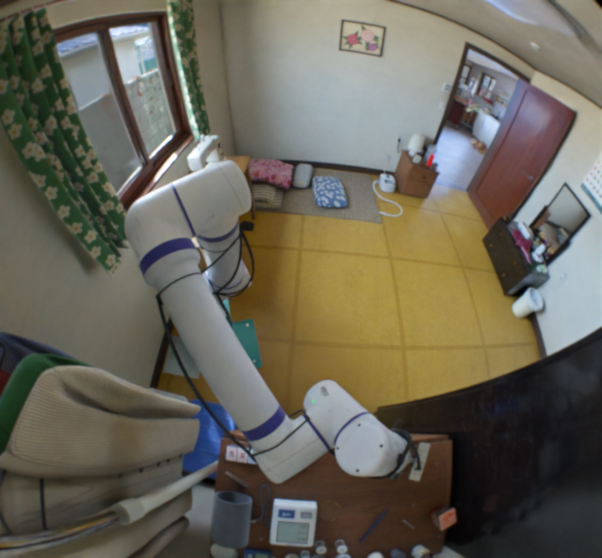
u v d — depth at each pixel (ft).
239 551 1.267
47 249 1.987
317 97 7.080
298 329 5.829
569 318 3.987
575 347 0.784
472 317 5.962
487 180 7.874
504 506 0.845
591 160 2.482
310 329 5.832
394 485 1.646
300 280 6.607
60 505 0.451
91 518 0.443
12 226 1.374
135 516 0.675
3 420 0.428
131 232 1.283
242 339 5.617
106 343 3.270
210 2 3.548
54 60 0.919
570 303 4.003
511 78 9.416
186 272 1.345
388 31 4.481
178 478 1.845
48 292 2.053
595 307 2.948
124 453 1.001
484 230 8.154
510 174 6.333
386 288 6.498
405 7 3.536
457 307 6.155
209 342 1.277
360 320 5.967
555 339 4.480
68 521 0.433
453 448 1.881
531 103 4.074
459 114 14.716
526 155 5.216
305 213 8.082
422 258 7.138
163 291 1.302
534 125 4.349
